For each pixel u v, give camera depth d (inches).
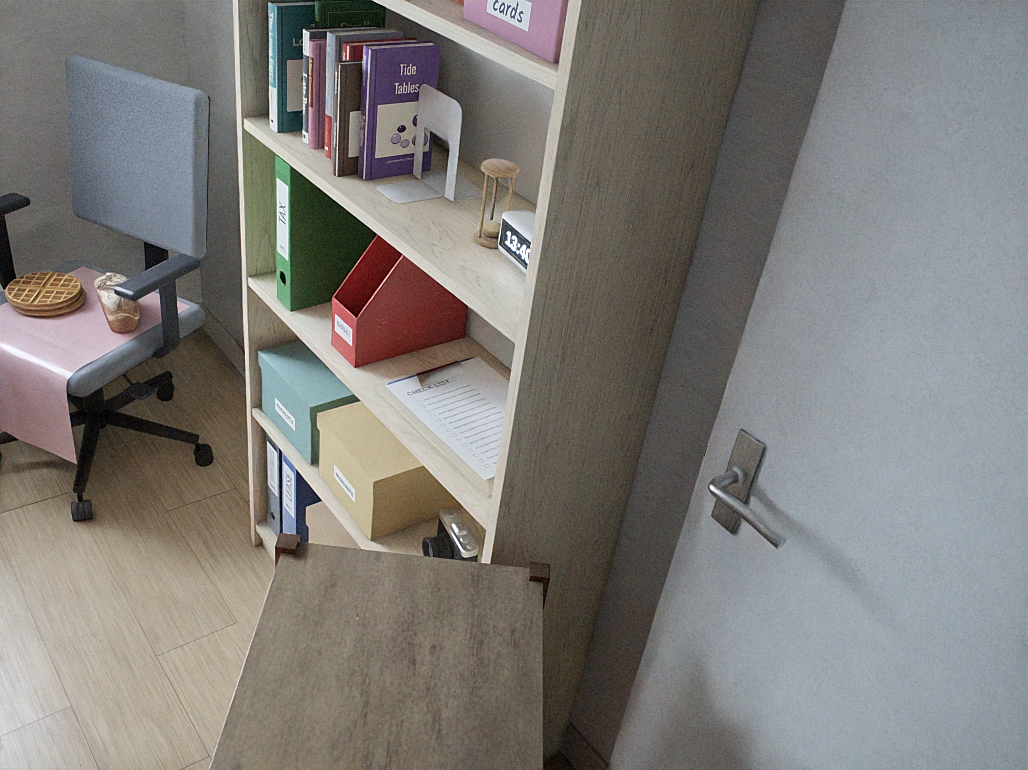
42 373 85.39
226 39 96.81
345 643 48.06
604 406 55.63
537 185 62.30
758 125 47.66
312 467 78.45
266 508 91.85
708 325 53.84
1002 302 34.47
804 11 44.01
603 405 55.51
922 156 35.65
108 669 79.69
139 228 96.11
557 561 61.74
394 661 47.52
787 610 47.07
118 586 87.29
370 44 58.69
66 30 97.71
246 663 46.26
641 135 45.34
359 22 65.33
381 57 58.54
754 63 46.92
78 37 98.76
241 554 92.62
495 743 44.32
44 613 83.66
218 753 42.06
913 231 36.68
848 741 45.80
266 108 70.25
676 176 48.63
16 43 95.51
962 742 40.43
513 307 50.68
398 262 65.10
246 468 103.34
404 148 63.16
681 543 52.54
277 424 82.06
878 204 37.64
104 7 98.81
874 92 36.64
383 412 63.70
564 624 67.06
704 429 56.22
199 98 87.51
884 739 43.93
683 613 53.86
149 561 90.32
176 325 90.81
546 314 47.91
